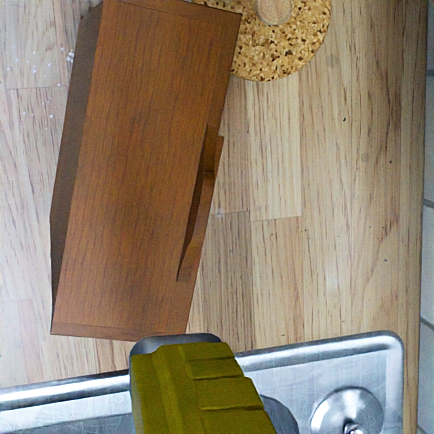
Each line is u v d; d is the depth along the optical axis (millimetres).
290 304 557
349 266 562
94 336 301
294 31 432
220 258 533
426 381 586
